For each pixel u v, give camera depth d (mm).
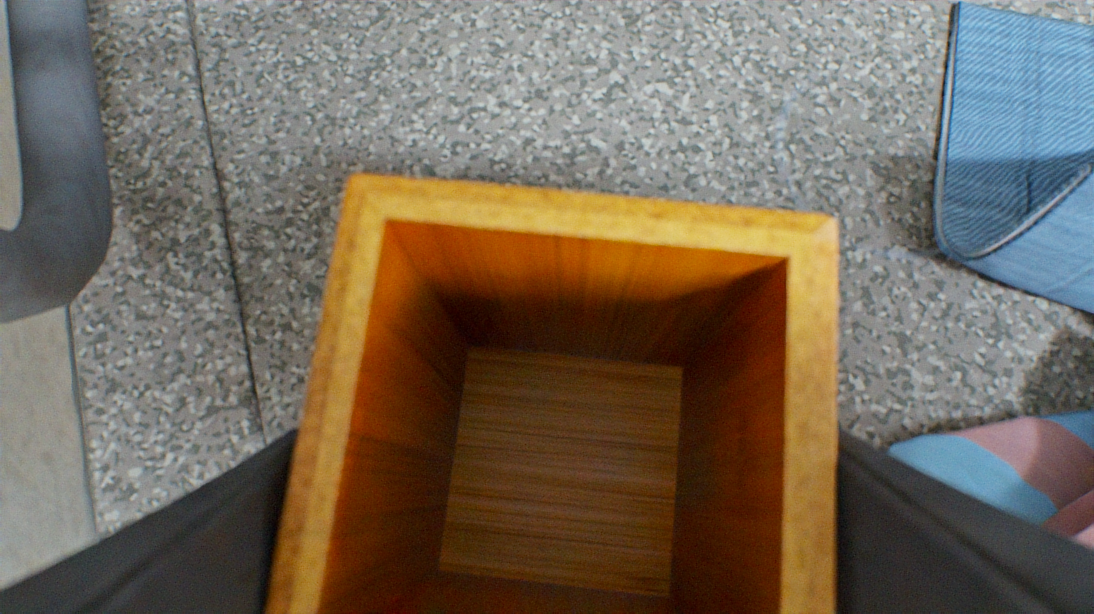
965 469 175
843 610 92
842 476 91
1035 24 216
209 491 85
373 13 228
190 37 230
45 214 150
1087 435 185
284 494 98
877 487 82
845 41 221
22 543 165
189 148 217
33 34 169
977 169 205
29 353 186
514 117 217
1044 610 54
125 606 62
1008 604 57
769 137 213
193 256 208
